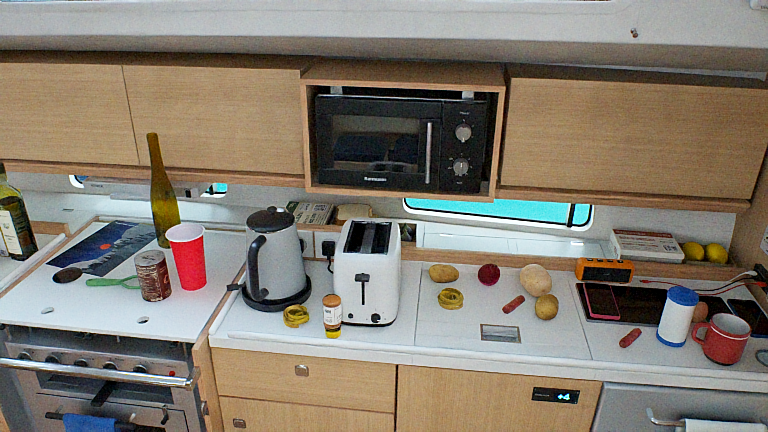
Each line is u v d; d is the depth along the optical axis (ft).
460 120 4.686
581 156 5.036
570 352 4.204
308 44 4.473
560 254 5.456
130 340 4.700
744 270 4.992
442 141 4.786
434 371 4.224
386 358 4.216
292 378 4.440
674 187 5.055
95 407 4.847
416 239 5.655
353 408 4.535
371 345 4.187
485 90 4.590
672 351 4.211
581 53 4.249
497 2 3.595
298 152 5.353
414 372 4.252
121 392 4.838
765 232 4.733
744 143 4.803
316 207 6.006
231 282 5.015
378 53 4.874
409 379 4.289
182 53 5.715
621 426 4.190
